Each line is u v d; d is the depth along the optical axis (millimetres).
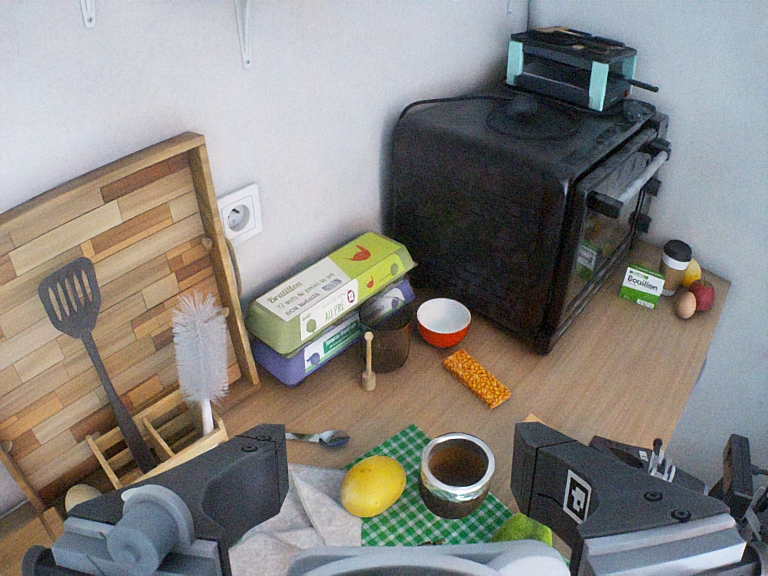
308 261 916
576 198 704
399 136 865
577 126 827
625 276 982
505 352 894
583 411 782
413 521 642
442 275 938
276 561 586
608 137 811
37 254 526
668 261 967
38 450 586
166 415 741
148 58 552
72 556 97
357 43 791
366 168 932
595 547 99
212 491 137
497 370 861
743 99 862
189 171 651
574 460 145
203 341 568
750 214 954
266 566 580
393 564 76
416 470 707
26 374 552
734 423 1166
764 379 1060
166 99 596
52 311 493
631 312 972
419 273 977
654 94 1008
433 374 857
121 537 91
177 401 681
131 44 528
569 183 696
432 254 932
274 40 676
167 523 99
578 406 791
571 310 860
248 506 155
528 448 160
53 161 514
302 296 794
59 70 475
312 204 868
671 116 1002
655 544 99
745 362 1089
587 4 1015
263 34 659
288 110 749
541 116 885
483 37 1036
